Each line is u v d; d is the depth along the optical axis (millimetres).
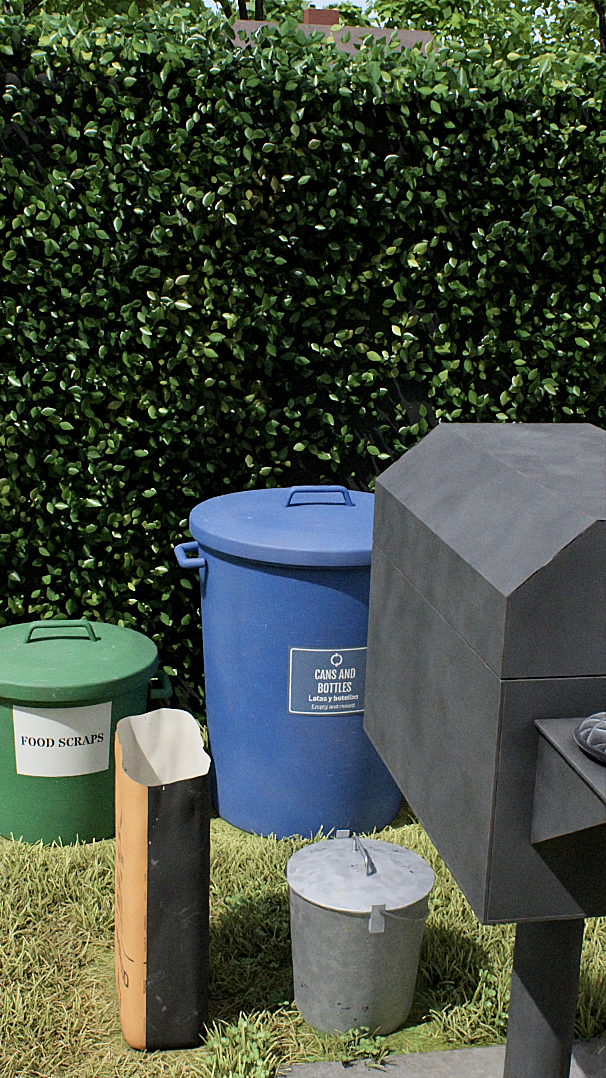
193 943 2314
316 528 2956
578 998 2483
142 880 2269
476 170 3368
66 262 3286
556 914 1544
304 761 3036
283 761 3043
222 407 3377
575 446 1822
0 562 3417
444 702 1653
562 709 1479
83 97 3198
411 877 2411
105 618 3495
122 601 3529
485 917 1527
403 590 1825
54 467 3344
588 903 1549
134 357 3286
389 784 3156
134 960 2310
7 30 3160
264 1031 2311
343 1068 2320
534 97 3353
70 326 3292
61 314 3269
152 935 2296
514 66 3415
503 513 1593
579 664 1469
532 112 3384
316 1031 2429
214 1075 2284
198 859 2279
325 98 3304
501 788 1489
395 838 3046
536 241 3460
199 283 3307
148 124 3212
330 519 3023
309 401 3444
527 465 1691
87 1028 2407
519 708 1468
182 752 2533
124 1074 2296
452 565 1613
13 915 2727
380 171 3333
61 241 3234
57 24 3302
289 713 3003
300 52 3280
